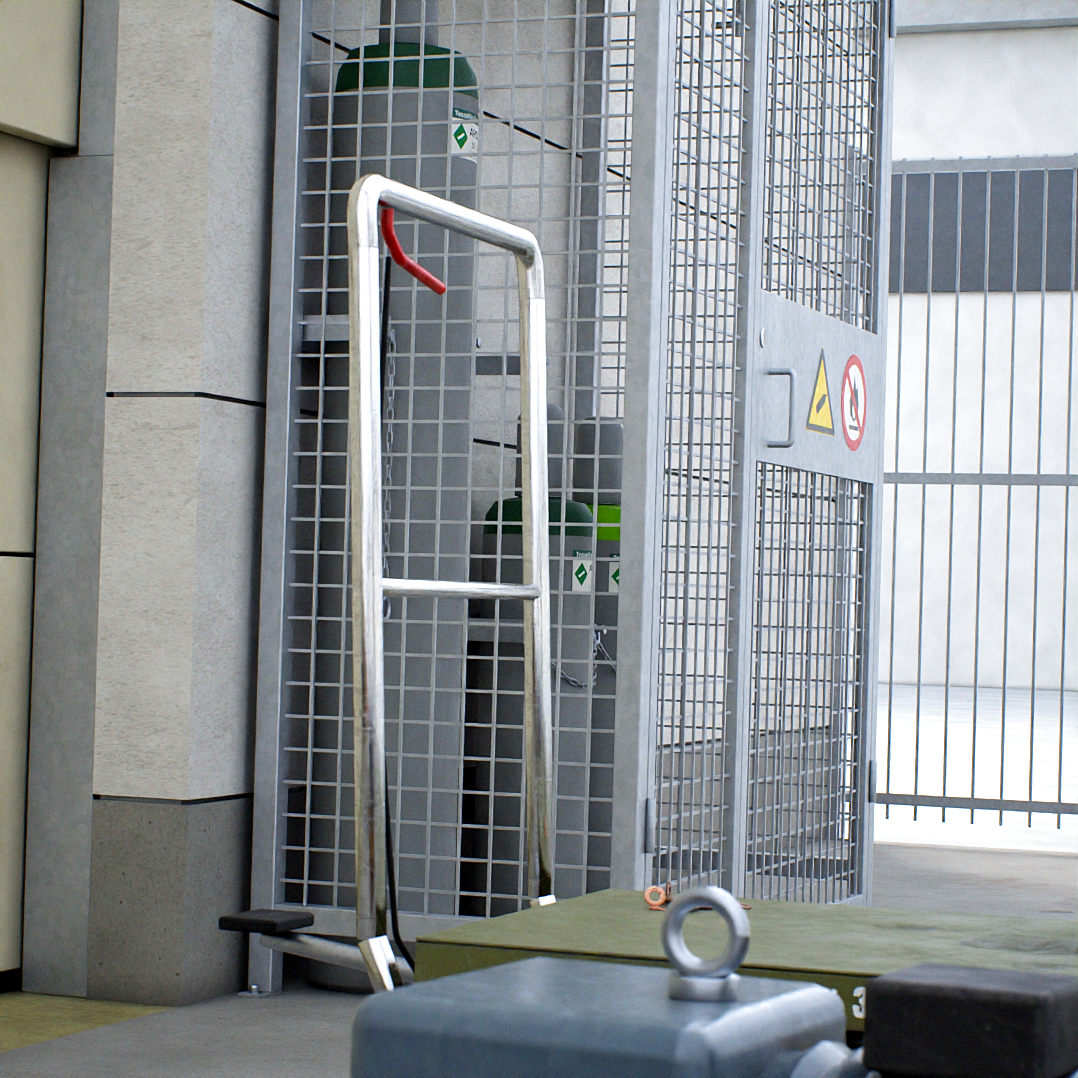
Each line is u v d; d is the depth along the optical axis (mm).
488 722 4874
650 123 3977
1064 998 1421
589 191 5424
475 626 4818
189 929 4038
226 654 4130
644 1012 1462
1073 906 5770
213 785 4100
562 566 4020
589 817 5108
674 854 5313
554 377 5373
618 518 5138
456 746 4290
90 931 4078
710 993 1509
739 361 4406
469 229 2741
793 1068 1463
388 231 2576
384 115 4229
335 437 4258
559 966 1636
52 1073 3431
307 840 4157
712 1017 1457
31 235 4120
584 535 4882
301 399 4348
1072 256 7140
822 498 4853
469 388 4089
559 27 5363
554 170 5352
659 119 3981
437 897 4241
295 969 4366
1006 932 2602
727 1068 1434
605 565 5121
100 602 4090
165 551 4052
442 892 4078
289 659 4193
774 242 6740
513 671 4844
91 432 4108
